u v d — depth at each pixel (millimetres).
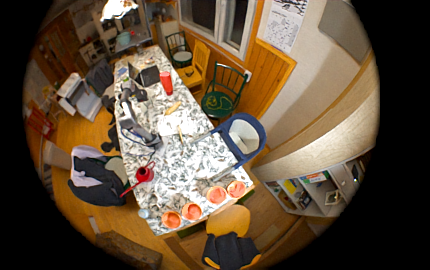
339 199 282
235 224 669
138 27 2566
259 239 715
